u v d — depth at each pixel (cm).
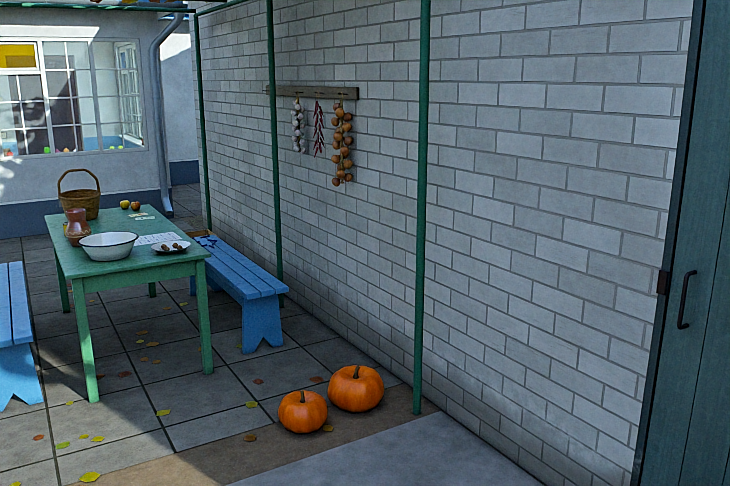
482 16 248.0
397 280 333.4
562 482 245.3
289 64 414.4
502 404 271.4
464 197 274.5
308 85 393.9
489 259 265.7
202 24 568.4
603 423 222.9
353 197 363.0
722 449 184.2
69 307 443.0
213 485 255.0
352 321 386.6
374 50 321.1
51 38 632.6
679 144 182.6
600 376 221.3
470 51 257.3
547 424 248.4
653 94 187.7
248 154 508.0
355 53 338.1
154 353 377.7
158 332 409.2
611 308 213.1
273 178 428.0
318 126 375.8
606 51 200.0
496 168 253.9
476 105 259.0
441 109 279.8
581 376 229.3
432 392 318.9
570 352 232.5
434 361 313.3
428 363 318.4
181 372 353.4
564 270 229.5
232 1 452.1
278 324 385.1
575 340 229.5
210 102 578.9
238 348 385.3
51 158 657.9
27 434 289.3
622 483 218.7
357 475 261.3
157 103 692.8
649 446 207.5
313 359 370.3
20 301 343.7
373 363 365.0
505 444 273.3
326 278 410.8
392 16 302.6
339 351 381.1
